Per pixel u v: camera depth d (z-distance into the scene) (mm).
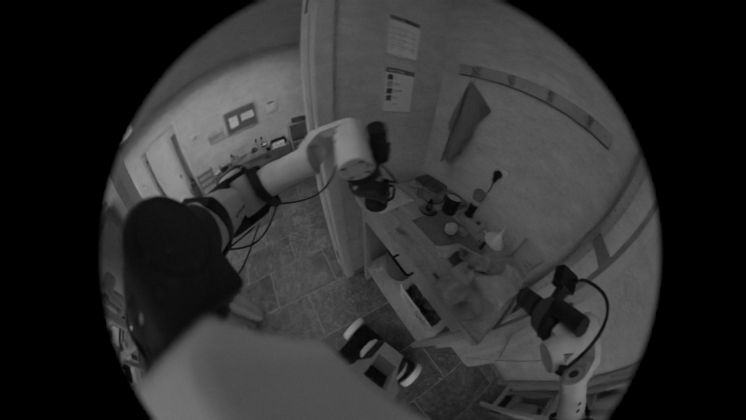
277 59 726
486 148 500
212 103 635
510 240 599
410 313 1062
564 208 306
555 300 164
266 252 1525
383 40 212
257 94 1047
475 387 874
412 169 867
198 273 60
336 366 55
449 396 854
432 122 646
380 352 521
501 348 687
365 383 54
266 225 1762
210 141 1056
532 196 420
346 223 925
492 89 294
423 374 979
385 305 1305
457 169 696
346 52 229
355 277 1438
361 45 217
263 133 1625
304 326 1143
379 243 1302
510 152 415
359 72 318
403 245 583
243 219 227
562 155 225
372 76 349
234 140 1369
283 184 259
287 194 2159
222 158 1420
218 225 125
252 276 1342
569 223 303
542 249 454
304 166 238
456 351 1056
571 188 248
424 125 645
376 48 241
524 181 425
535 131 271
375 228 753
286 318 1159
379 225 648
